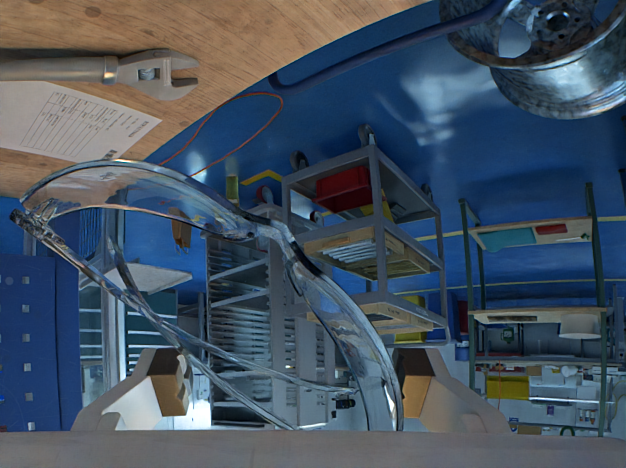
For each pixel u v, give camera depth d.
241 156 1.705
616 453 0.080
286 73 1.090
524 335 6.143
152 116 0.319
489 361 4.309
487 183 1.793
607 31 0.338
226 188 1.922
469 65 0.928
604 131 1.061
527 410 6.337
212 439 0.089
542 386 6.079
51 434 0.094
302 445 0.086
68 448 0.089
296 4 0.183
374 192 1.401
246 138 1.541
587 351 5.437
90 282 0.859
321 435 0.089
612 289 3.372
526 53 0.620
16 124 0.286
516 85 0.632
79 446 0.090
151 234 2.697
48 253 0.486
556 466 0.079
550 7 0.470
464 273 3.659
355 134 1.489
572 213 1.923
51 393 0.491
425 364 0.117
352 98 1.224
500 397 2.351
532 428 4.570
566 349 5.681
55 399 0.496
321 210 2.389
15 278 0.431
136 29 0.198
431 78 1.041
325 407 2.573
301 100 1.256
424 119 1.311
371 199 1.688
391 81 1.093
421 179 1.865
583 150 1.250
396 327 2.119
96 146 0.359
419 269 1.998
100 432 0.093
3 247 2.480
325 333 2.487
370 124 1.398
